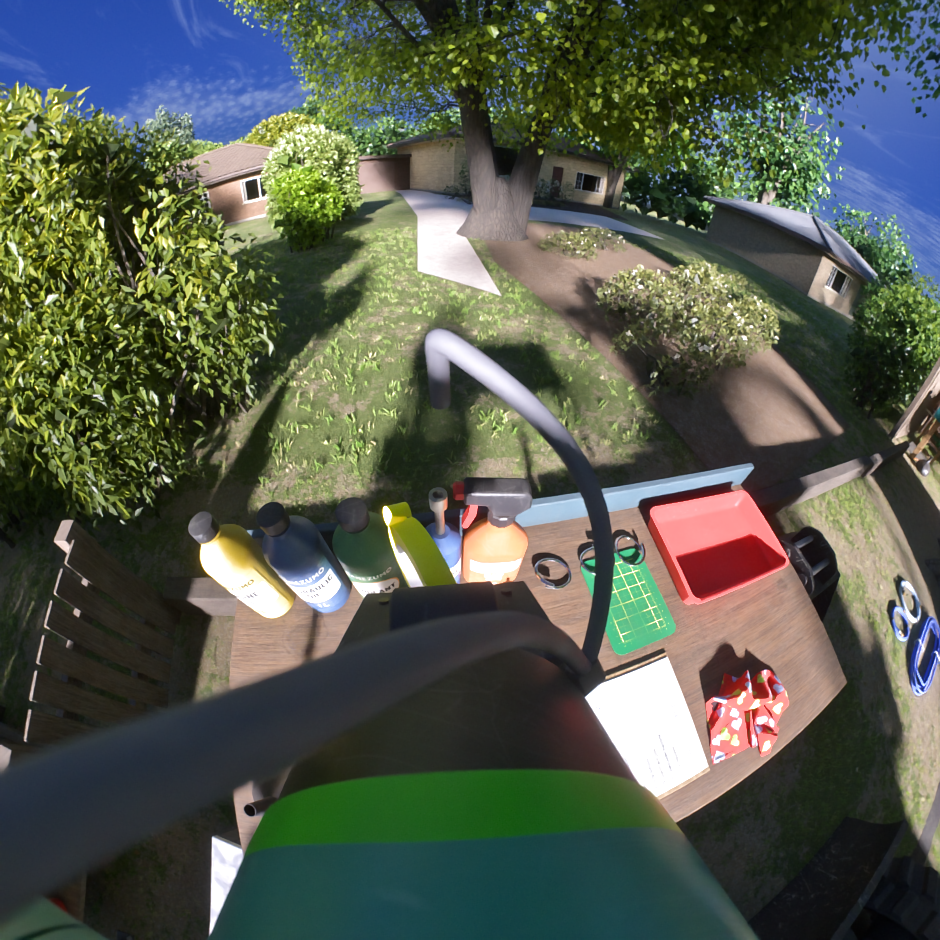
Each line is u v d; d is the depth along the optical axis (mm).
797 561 939
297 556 372
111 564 763
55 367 620
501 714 62
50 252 555
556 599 542
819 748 751
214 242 1222
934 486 2162
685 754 350
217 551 343
